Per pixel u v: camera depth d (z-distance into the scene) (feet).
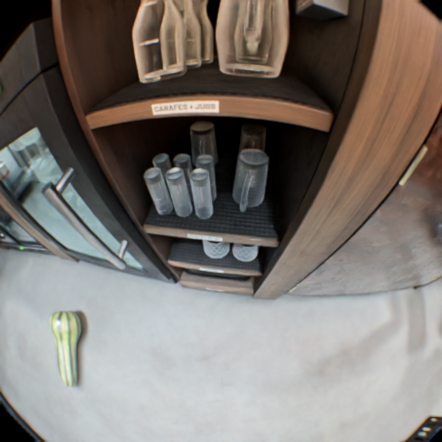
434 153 0.332
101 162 0.704
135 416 1.182
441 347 1.277
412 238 0.792
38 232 1.536
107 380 1.438
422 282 1.783
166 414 1.298
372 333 1.896
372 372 1.515
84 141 0.584
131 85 0.667
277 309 2.226
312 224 0.801
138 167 1.033
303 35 0.585
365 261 1.107
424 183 0.453
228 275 2.226
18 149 0.469
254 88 0.502
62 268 2.305
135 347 1.820
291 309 2.221
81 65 0.329
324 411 1.288
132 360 1.704
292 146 1.016
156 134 1.176
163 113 0.515
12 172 0.617
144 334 1.943
